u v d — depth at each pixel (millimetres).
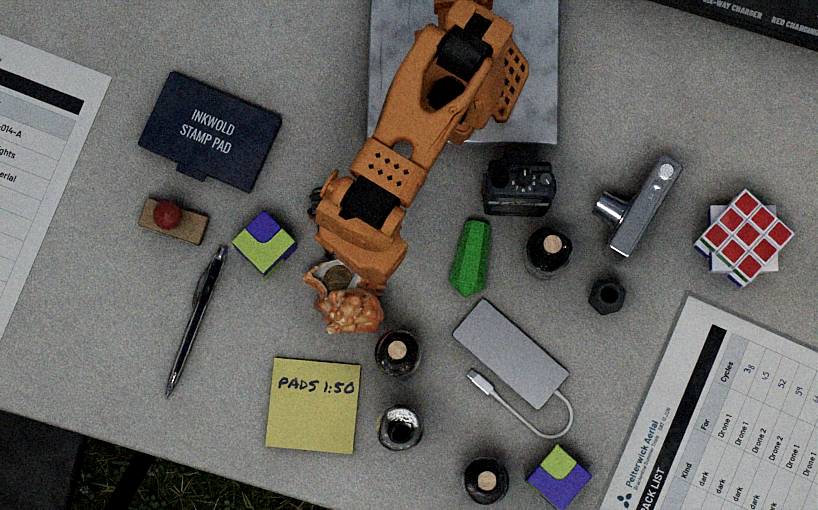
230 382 1624
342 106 1671
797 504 1593
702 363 1618
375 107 1654
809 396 1611
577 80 1672
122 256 1648
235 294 1639
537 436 1609
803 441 1603
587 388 1617
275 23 1688
